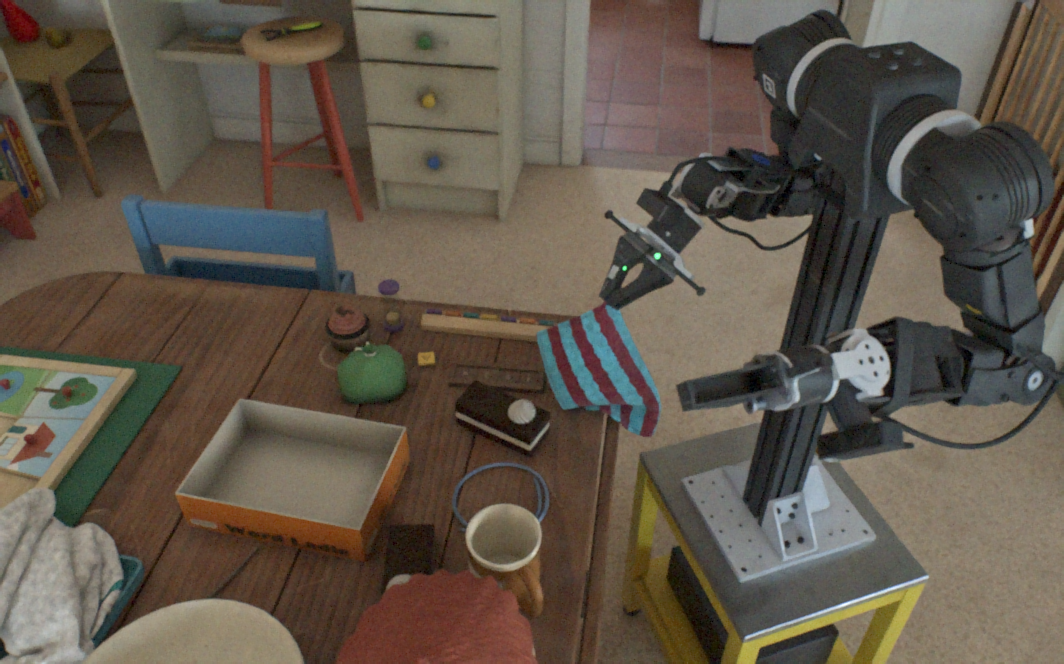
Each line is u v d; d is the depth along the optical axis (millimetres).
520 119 3015
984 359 868
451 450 1141
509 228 2863
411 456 1133
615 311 1131
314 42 2553
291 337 1316
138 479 1103
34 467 1095
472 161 2733
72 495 1076
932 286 2624
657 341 2425
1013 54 2602
